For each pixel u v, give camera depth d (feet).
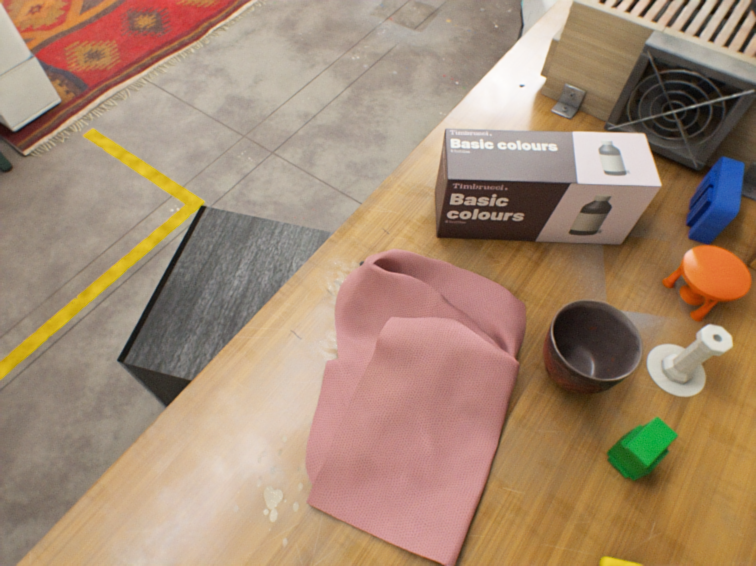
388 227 1.940
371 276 1.691
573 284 1.805
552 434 1.536
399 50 7.249
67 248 5.519
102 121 6.543
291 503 1.442
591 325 1.585
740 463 1.490
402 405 1.515
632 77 1.936
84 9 7.803
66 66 7.080
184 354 3.322
